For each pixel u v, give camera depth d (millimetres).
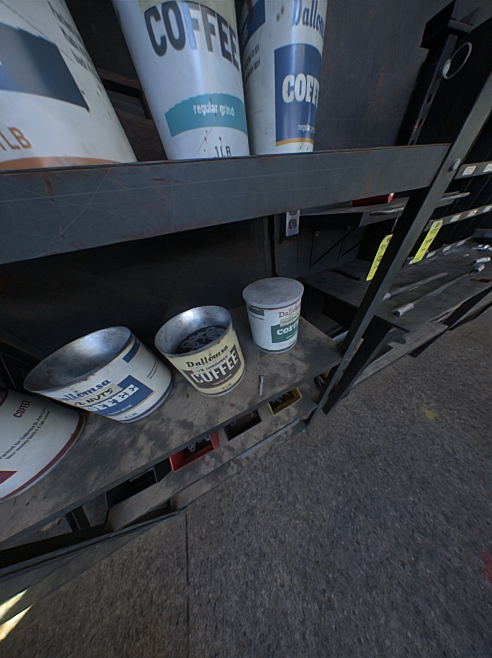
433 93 343
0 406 228
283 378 356
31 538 464
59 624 595
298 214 488
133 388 282
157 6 93
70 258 360
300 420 941
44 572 413
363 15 330
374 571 595
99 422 331
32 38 71
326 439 942
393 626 516
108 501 432
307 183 105
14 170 58
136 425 315
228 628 548
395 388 1126
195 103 118
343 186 117
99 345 326
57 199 66
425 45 311
